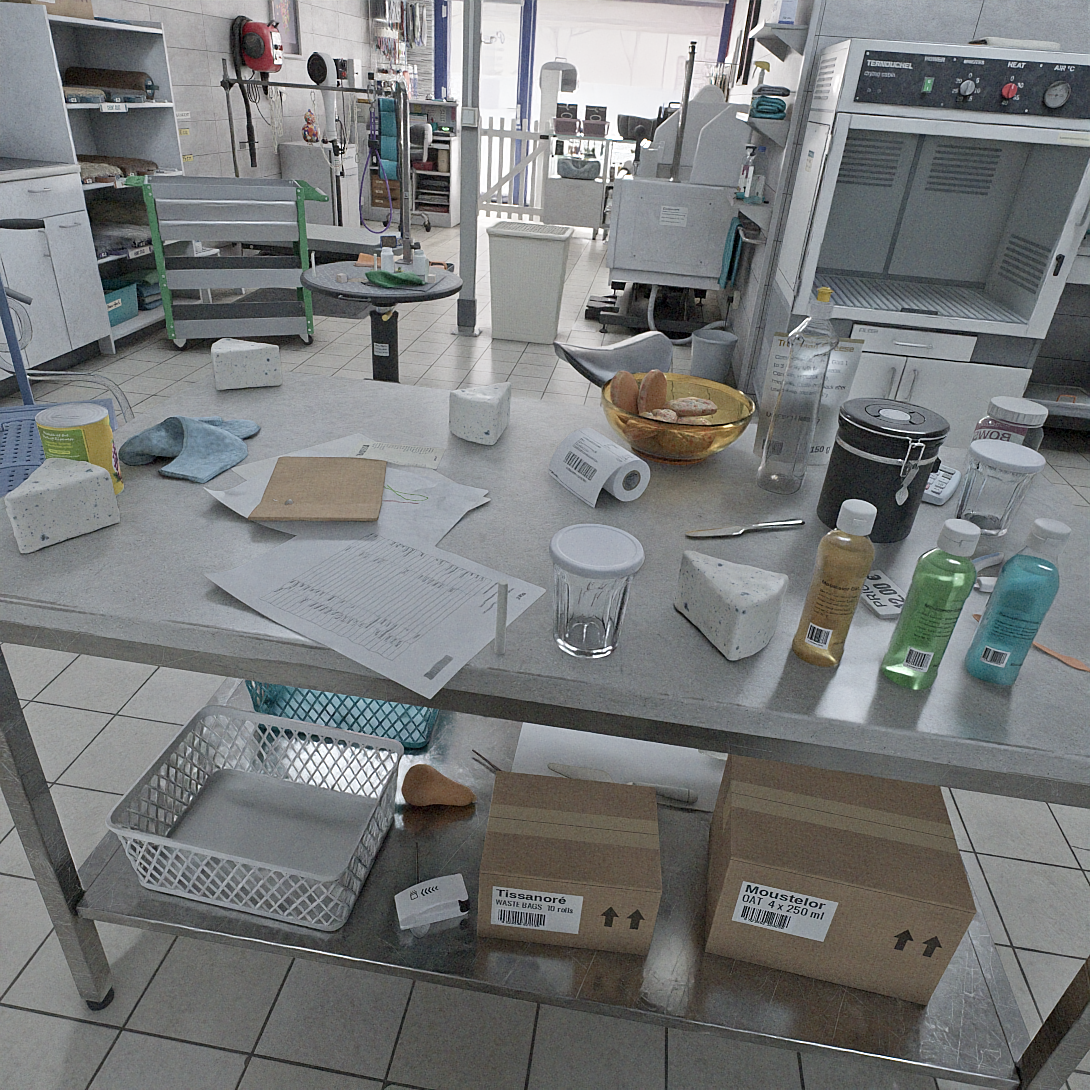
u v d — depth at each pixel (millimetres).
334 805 1284
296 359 4012
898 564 966
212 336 3990
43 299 3369
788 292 3288
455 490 1057
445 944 1095
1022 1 3101
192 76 5047
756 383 3838
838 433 1004
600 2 9604
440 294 2840
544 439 1235
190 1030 1202
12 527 904
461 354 4271
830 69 3014
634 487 1062
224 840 1212
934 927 995
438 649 761
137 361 3826
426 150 7280
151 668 1909
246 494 1009
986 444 1040
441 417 1286
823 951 1058
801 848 1030
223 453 1093
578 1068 1192
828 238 3580
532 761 1400
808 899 1019
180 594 812
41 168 3260
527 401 1378
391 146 2859
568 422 1304
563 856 1067
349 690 828
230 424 1184
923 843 1051
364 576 860
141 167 3939
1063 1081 958
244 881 1068
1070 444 3685
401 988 1279
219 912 1114
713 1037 1245
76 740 1694
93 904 1112
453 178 7781
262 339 4268
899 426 944
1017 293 3258
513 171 8005
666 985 1065
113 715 1765
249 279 3927
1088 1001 886
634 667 758
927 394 3218
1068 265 2914
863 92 2762
